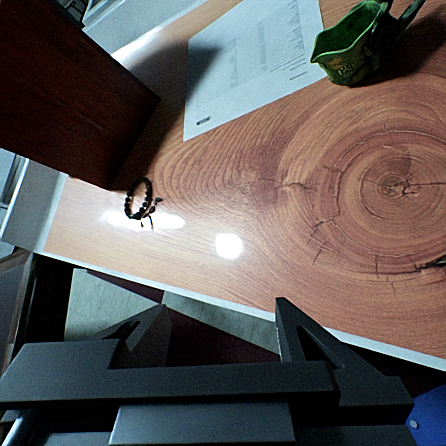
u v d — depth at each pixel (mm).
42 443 62
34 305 950
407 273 261
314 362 64
